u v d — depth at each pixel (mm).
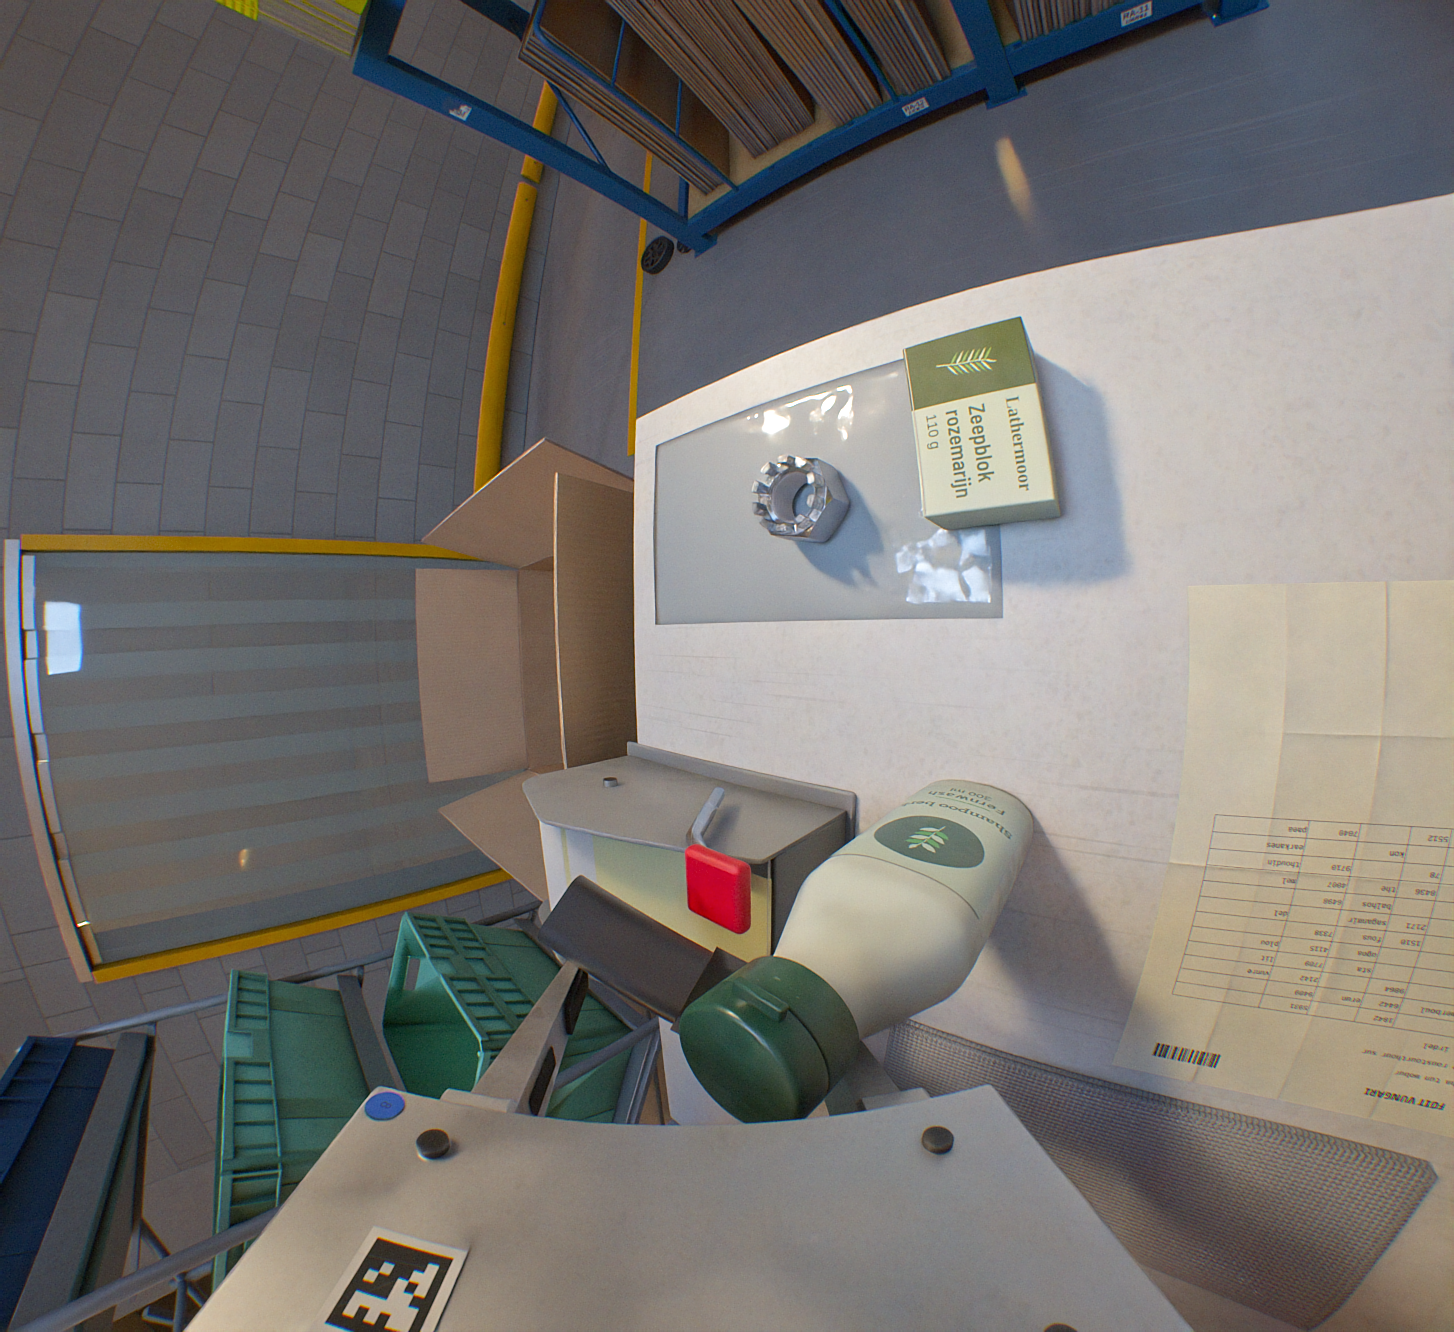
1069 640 198
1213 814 153
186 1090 1066
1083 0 457
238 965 1381
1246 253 115
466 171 1935
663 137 1060
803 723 302
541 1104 98
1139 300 154
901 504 251
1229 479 142
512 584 886
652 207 1286
